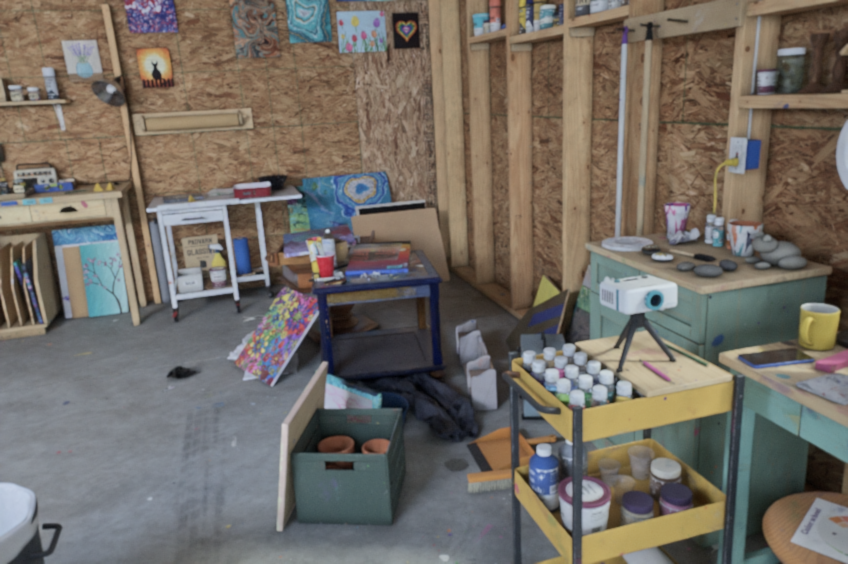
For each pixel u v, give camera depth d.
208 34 4.694
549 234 3.947
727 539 1.553
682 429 2.023
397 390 3.132
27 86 4.459
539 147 3.926
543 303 3.650
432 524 2.269
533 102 3.927
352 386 2.782
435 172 5.425
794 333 1.987
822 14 2.044
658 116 2.834
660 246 2.288
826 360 1.529
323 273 3.212
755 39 2.176
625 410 1.392
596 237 3.443
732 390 1.464
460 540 2.182
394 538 2.209
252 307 4.736
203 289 4.615
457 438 2.781
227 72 4.788
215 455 2.789
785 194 2.256
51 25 4.415
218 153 4.903
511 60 3.846
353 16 4.927
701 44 2.544
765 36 2.184
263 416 3.104
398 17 5.023
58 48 4.457
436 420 2.796
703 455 2.001
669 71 2.737
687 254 2.136
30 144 4.545
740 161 2.225
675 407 1.429
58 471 2.744
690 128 2.659
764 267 1.947
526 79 3.901
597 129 3.304
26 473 2.745
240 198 4.490
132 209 4.827
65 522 2.406
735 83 2.217
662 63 2.773
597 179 3.363
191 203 4.314
